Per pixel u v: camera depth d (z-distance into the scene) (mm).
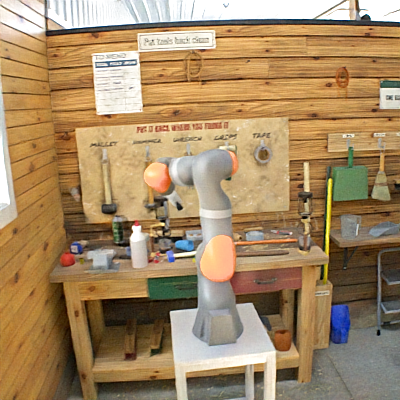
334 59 2657
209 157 1637
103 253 2189
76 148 2674
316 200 2857
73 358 2703
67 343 2605
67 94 2597
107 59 2566
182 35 2563
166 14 8015
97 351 2892
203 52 2597
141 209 2772
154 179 1930
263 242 2566
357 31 2625
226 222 1718
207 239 1708
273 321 2912
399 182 2778
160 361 2503
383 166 2759
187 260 2374
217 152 1668
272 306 3010
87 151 2666
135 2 6867
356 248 2758
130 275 2250
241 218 2849
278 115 2715
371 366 2625
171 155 2708
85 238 2807
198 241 2692
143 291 2327
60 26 2852
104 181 2669
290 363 2497
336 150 2769
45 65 2495
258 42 2605
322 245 2884
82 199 2733
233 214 2839
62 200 2741
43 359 2130
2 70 1831
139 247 2256
